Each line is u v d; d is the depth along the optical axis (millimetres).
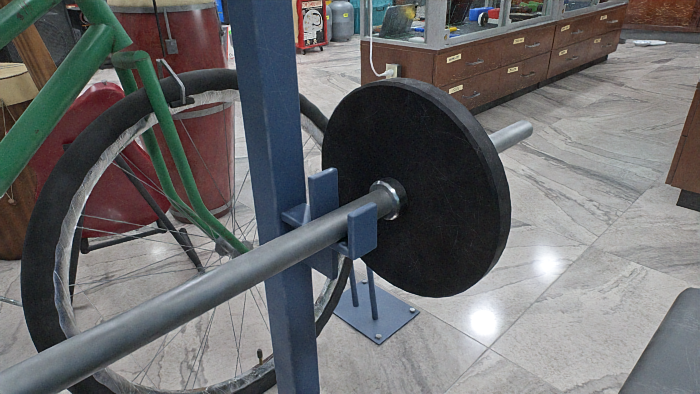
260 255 343
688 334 538
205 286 313
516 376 1019
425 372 1033
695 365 499
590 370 1031
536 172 1961
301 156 446
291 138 430
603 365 1043
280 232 458
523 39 2695
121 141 705
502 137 556
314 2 4390
